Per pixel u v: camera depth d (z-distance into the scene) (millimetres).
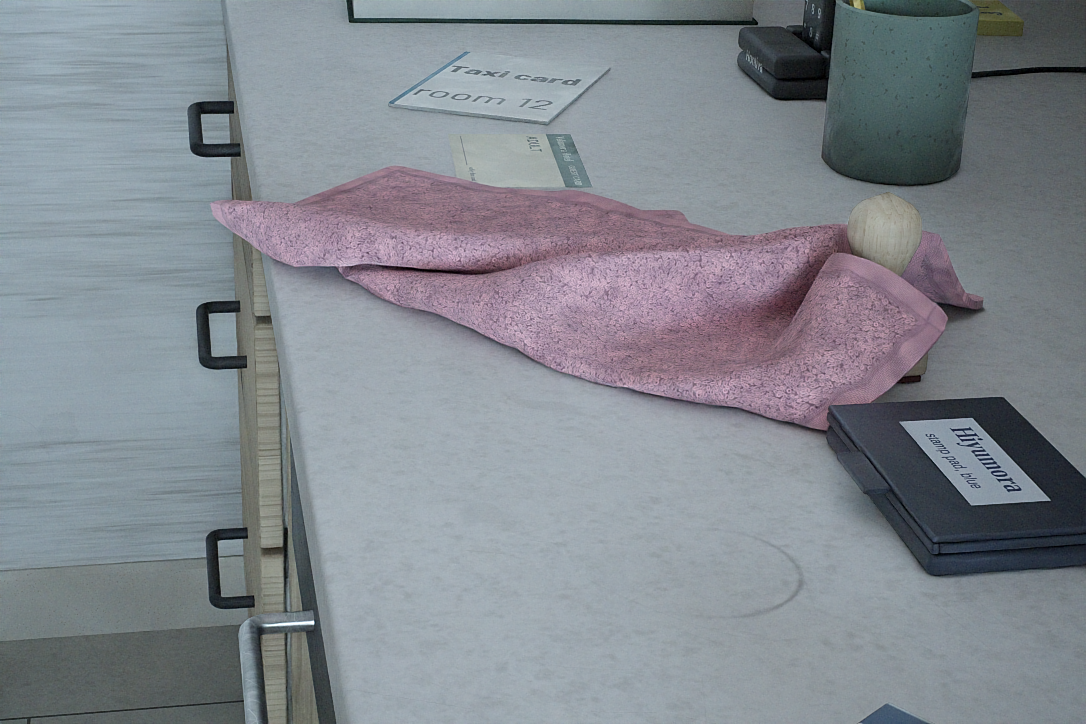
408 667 573
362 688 561
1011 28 1410
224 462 1952
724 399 748
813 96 1215
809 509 680
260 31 1342
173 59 1777
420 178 1018
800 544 655
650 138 1122
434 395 762
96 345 1874
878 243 773
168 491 1953
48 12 1738
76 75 1765
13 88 1759
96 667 1932
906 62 1020
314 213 884
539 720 549
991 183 1061
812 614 611
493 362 796
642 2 1402
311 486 685
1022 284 909
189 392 1914
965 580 635
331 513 664
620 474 701
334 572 625
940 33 1015
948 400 735
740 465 712
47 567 1959
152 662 1944
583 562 638
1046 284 910
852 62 1035
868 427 708
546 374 786
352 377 776
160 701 1879
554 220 948
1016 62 1335
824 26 1222
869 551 652
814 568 640
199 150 1473
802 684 572
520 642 589
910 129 1034
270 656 1492
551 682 568
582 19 1401
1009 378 800
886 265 780
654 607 612
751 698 564
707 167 1071
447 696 559
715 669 578
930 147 1041
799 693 567
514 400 760
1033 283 910
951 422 715
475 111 1152
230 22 1368
